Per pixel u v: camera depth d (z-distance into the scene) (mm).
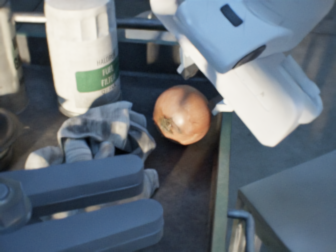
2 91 634
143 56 731
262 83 434
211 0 367
